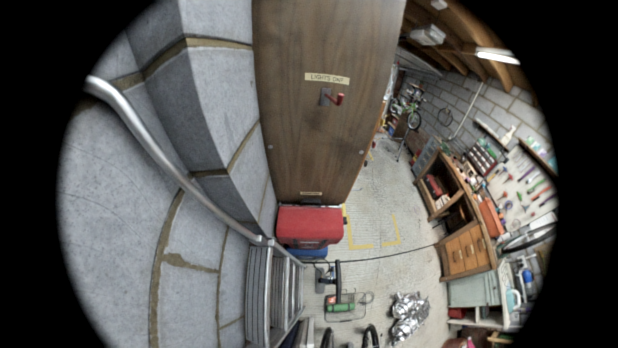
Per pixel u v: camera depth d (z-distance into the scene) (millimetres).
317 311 935
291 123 352
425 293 895
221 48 72
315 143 413
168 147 128
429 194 1529
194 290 169
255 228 436
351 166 491
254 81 221
